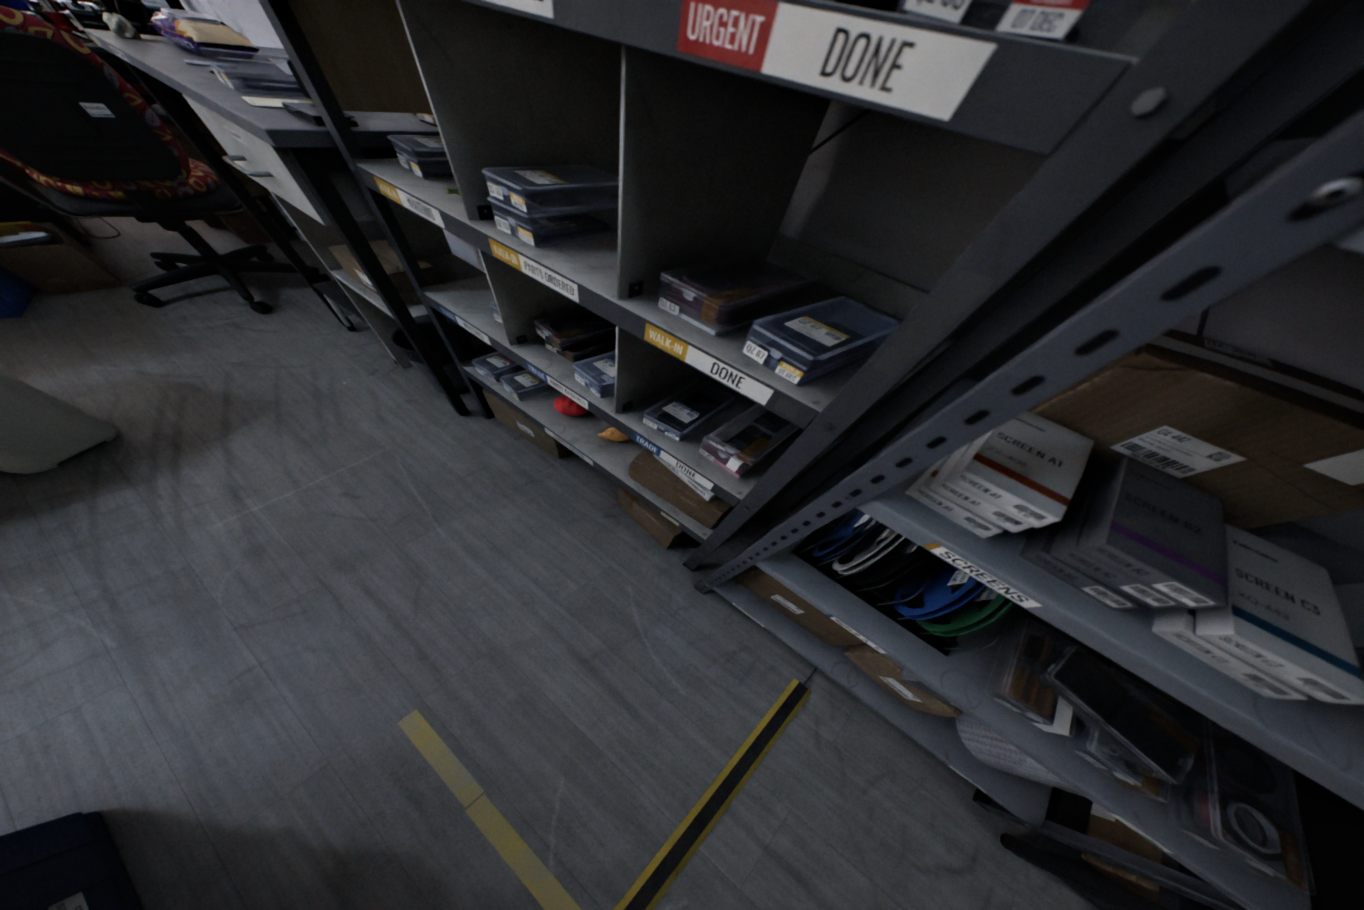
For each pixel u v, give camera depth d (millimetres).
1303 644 295
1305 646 294
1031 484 336
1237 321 402
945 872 765
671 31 246
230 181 1083
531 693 855
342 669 832
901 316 568
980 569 358
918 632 626
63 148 999
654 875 699
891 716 826
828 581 666
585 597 1010
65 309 1405
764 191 498
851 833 782
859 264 560
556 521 1142
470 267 1212
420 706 811
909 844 784
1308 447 330
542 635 935
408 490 1136
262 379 1329
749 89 369
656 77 306
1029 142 188
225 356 1373
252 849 652
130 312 1446
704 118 362
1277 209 140
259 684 795
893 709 836
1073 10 174
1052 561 346
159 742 718
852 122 462
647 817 752
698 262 524
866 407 352
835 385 427
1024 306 501
